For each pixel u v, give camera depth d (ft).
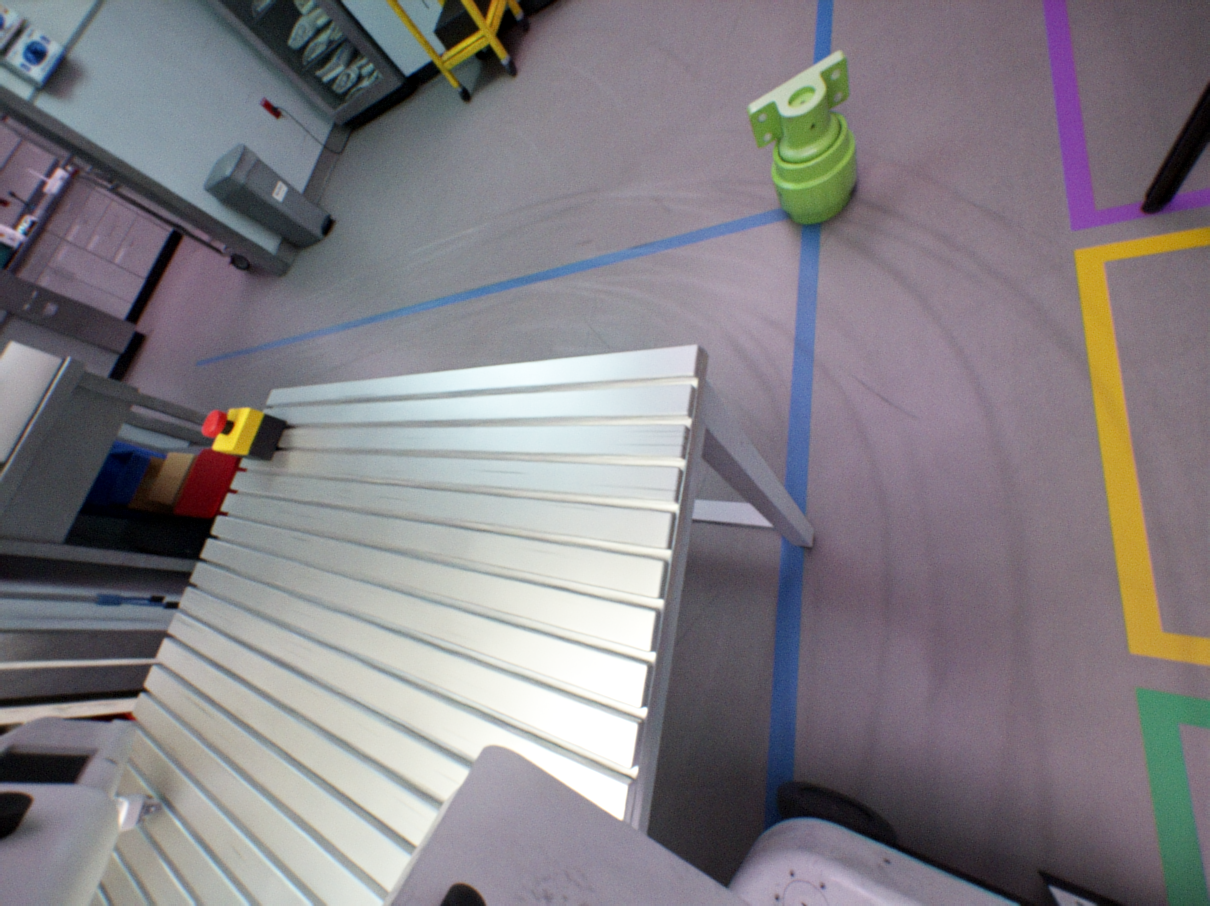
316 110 11.584
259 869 1.490
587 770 1.085
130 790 2.006
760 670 3.355
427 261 7.823
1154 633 2.503
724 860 3.094
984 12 4.227
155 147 9.086
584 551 1.286
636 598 1.208
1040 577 2.793
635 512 1.248
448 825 0.177
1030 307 3.281
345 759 1.465
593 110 6.849
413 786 1.355
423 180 8.957
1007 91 3.880
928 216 3.855
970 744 2.704
